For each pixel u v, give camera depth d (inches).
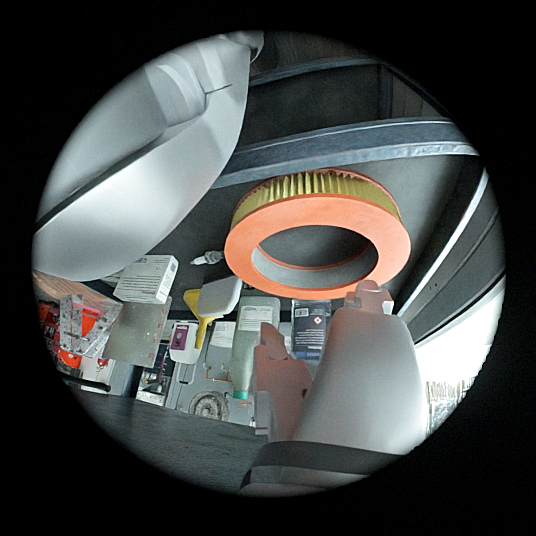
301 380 3.48
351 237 11.73
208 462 8.46
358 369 2.37
